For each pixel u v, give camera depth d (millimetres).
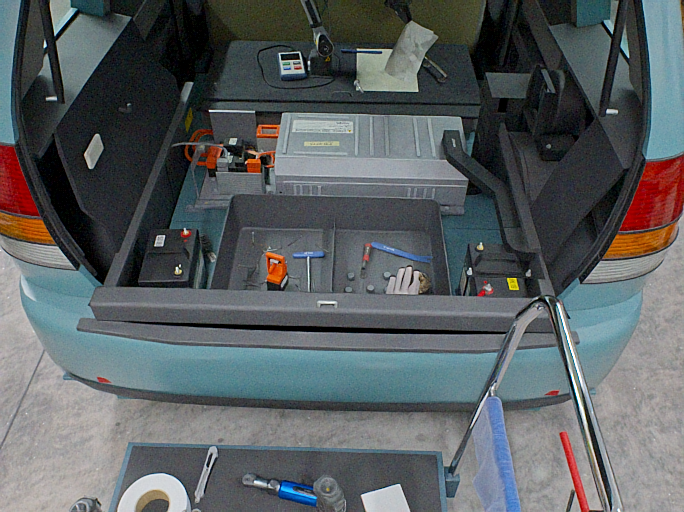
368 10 2535
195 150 1989
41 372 2051
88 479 1792
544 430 1920
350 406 1591
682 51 1196
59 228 1351
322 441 1886
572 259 1715
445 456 1855
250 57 2482
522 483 1798
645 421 1947
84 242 1729
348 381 1494
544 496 1772
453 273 1848
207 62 2947
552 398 1585
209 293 1428
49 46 1199
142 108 1793
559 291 1744
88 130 1527
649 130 1202
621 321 1474
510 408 1624
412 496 1463
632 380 2055
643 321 2234
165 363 1473
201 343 1414
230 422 1928
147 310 1412
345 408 1614
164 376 1514
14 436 1886
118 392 1622
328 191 1989
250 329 1439
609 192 1739
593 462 814
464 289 1612
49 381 2027
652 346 2155
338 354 1427
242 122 2195
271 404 1599
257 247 1910
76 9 1795
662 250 1360
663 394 2018
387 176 1939
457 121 2094
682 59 1197
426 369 1455
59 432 1897
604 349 1467
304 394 1545
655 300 2307
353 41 2639
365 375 1474
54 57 1213
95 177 1524
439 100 2266
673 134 1211
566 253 1713
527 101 1816
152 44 2254
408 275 1532
